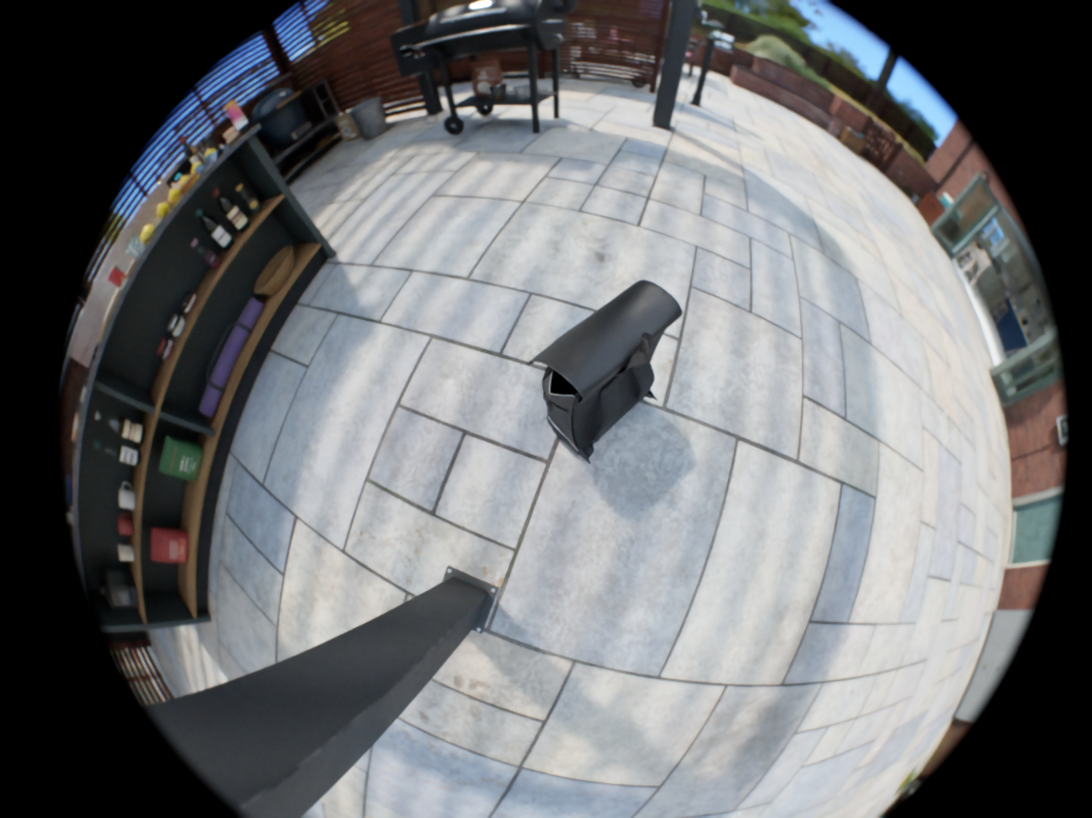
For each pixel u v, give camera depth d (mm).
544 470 930
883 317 1129
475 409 973
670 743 669
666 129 1544
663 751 659
